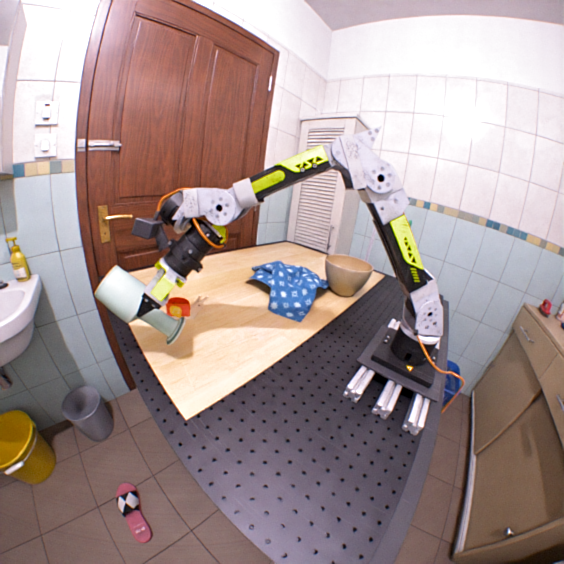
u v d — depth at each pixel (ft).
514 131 2.266
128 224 2.595
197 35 1.972
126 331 1.410
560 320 2.145
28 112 0.999
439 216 3.810
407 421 0.935
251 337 1.635
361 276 2.254
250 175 4.004
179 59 2.031
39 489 1.078
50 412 2.000
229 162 3.540
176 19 1.614
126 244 2.667
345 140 0.843
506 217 2.877
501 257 3.107
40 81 0.928
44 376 1.925
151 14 1.354
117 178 2.254
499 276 3.198
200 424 0.905
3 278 1.334
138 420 2.823
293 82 3.707
